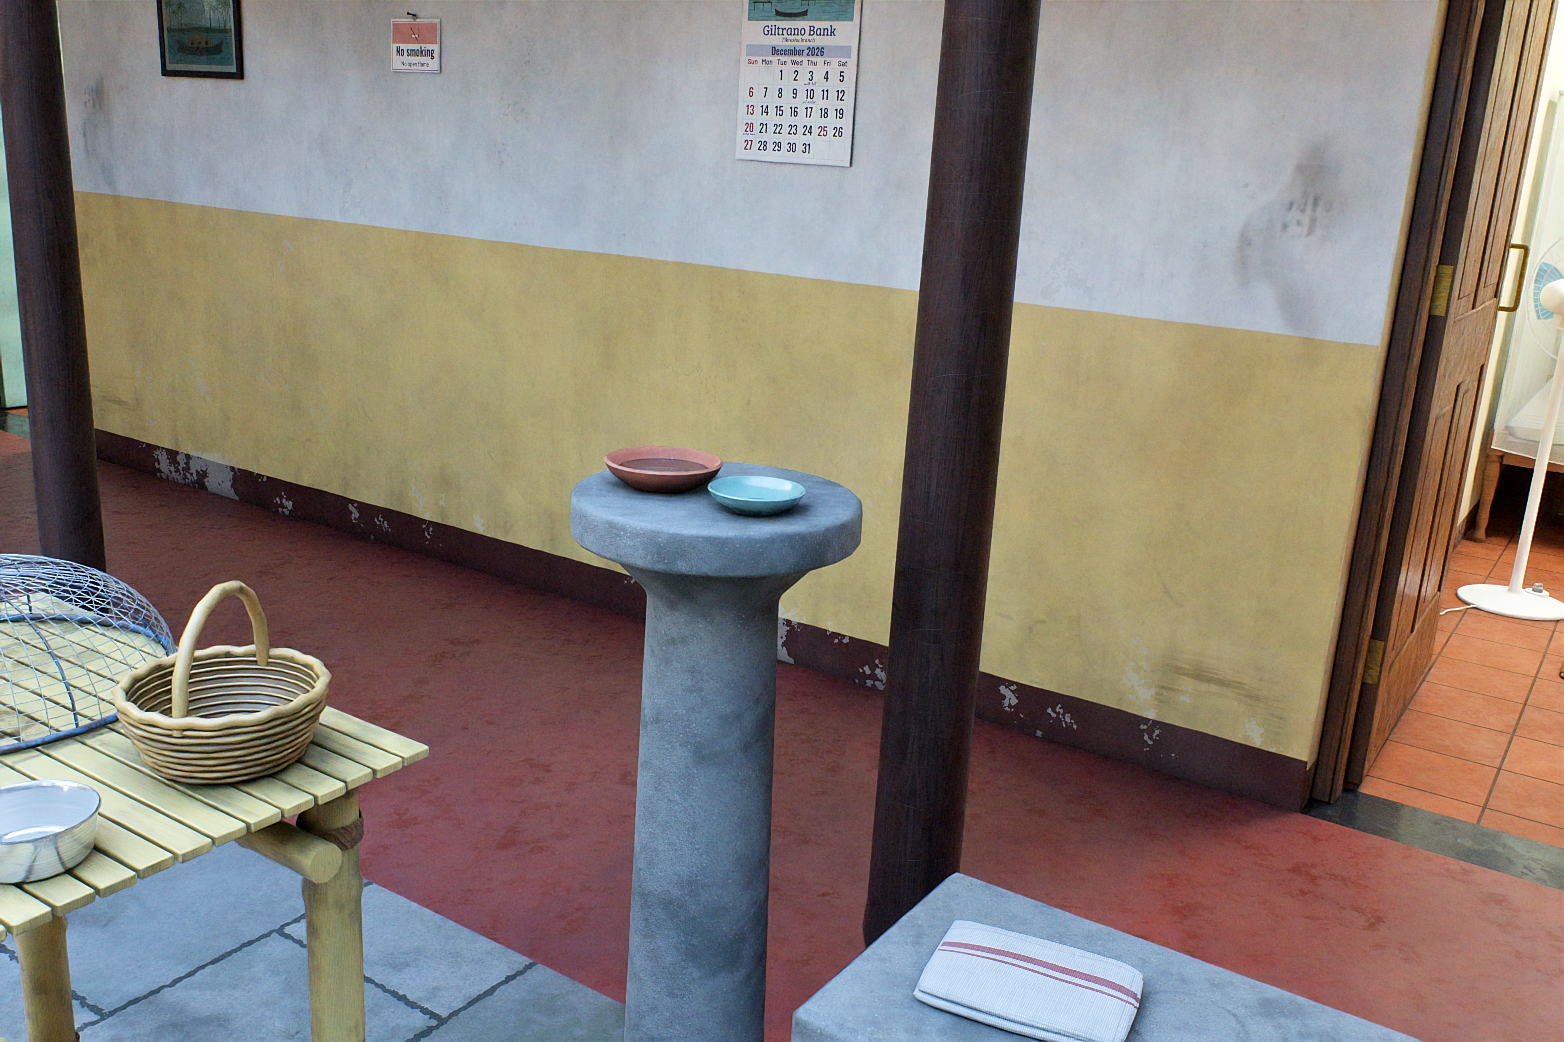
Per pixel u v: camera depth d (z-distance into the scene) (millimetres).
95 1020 2057
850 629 3489
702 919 1662
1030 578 3181
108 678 1396
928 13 3047
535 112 3728
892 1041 1393
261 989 2151
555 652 3596
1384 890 2641
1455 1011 2271
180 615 3705
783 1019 2151
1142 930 2457
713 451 3619
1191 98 2772
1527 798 3070
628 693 3361
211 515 4626
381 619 3761
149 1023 2057
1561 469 5004
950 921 1615
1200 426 2892
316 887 1265
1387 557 2933
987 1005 1425
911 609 1751
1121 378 2967
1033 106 2956
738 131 3371
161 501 4756
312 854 1202
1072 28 2877
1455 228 2739
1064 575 3132
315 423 4505
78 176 4972
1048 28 2905
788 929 2397
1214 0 2711
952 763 1801
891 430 3308
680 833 1637
